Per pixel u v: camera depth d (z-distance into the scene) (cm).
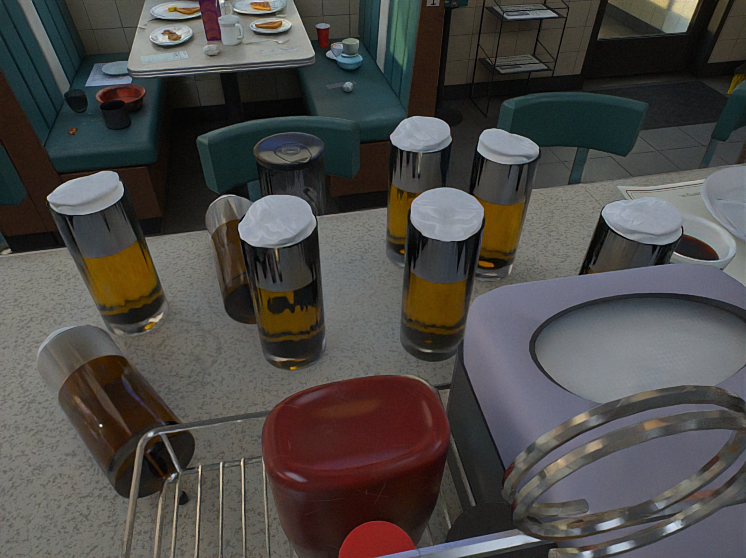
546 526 15.5
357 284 61.5
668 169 292.9
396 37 237.5
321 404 25.1
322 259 64.7
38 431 47.1
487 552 16.2
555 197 75.2
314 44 299.1
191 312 58.0
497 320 29.6
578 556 15.3
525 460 13.1
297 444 23.6
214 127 323.2
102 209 45.1
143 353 53.7
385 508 24.4
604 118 121.7
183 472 40.8
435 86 224.5
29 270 62.7
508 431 27.0
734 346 30.7
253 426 47.7
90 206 44.7
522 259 65.2
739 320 32.2
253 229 42.7
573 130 125.1
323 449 23.4
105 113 216.6
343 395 25.5
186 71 198.7
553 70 325.5
